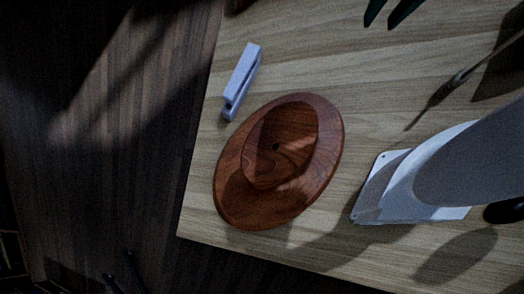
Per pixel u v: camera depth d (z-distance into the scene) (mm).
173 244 1469
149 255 1641
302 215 384
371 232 341
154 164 1305
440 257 310
